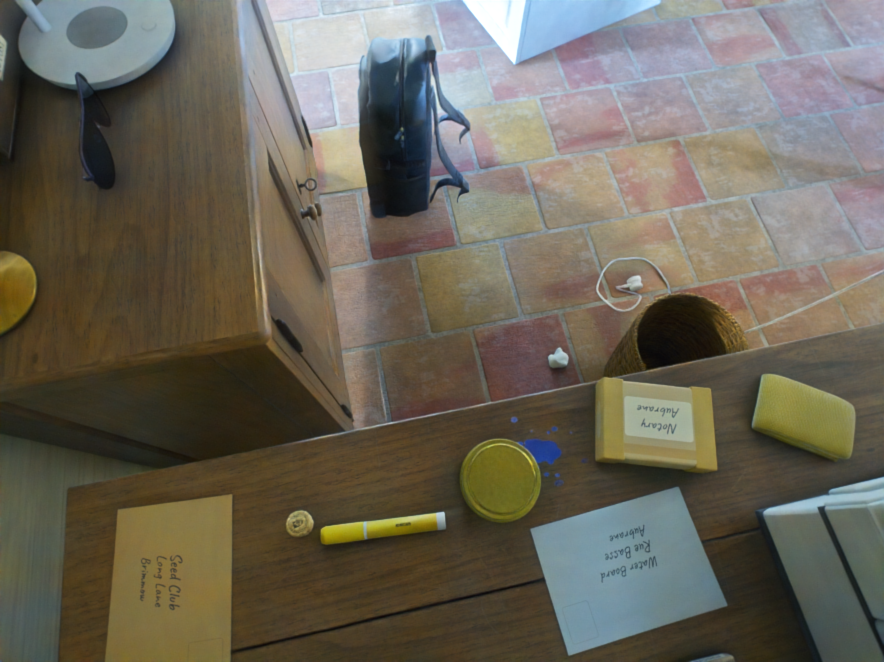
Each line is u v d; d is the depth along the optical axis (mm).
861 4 1872
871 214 1542
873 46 1796
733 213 1540
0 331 497
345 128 1641
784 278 1461
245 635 473
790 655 472
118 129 597
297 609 481
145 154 584
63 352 498
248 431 945
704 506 519
